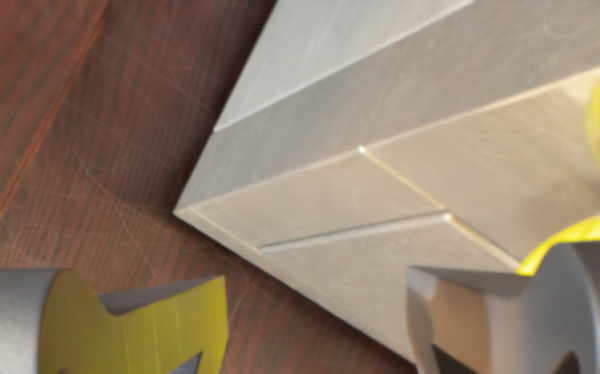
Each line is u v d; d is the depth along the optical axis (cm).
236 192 48.8
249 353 61.6
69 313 8.6
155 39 58.5
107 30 57.4
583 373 7.3
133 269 58.6
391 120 36.3
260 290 61.7
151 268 59.0
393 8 41.6
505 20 32.1
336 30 46.8
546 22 29.7
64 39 56.3
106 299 11.9
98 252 57.8
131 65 58.1
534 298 8.4
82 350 8.9
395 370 65.5
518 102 29.4
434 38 36.4
